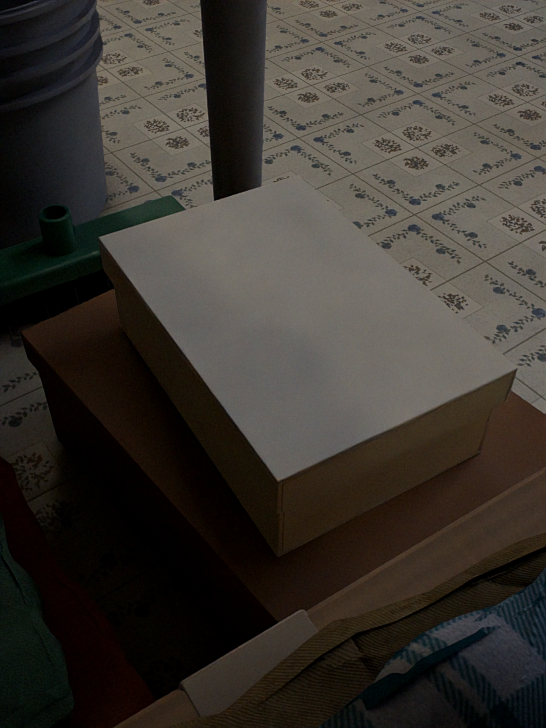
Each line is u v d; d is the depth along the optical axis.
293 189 0.608
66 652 0.502
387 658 0.214
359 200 0.980
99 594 0.596
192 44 1.304
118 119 1.120
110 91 1.181
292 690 0.210
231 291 0.520
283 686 0.212
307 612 0.267
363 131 1.104
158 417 0.552
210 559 0.489
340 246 0.557
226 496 0.505
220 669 0.250
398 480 0.493
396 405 0.450
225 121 0.667
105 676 0.495
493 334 0.808
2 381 0.753
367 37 1.332
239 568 0.468
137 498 0.579
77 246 0.791
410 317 0.504
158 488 0.510
